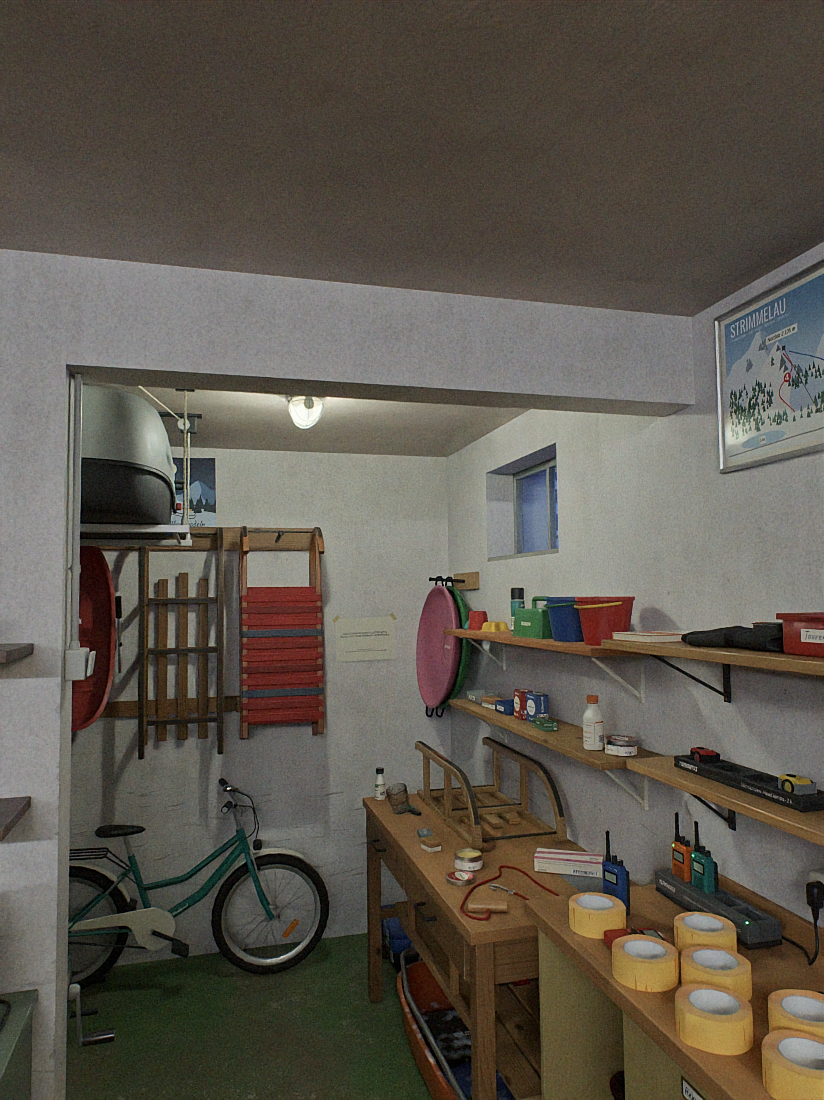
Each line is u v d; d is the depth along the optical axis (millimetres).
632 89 1072
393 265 1635
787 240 1539
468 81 1051
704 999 1301
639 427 2196
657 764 1827
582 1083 1809
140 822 3431
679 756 1794
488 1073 1866
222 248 1546
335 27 949
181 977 3256
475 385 1792
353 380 1714
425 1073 2460
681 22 947
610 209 1407
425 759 3041
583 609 2117
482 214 1420
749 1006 1249
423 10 923
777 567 1667
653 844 2118
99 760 3401
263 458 3678
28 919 1475
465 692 3633
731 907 1638
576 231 1491
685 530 1985
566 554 2632
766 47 992
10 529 1509
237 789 3474
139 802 3435
